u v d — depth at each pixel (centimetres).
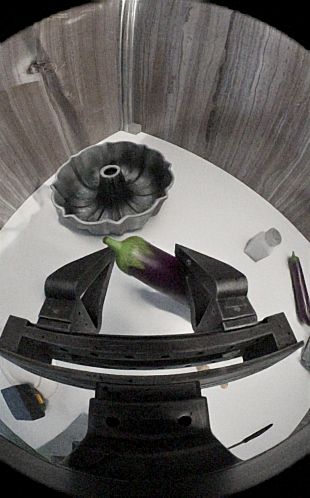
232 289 7.2
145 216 28.2
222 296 7.3
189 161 46.3
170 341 5.9
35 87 15.6
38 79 14.1
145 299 30.8
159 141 49.9
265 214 41.0
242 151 36.3
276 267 34.9
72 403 21.0
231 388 23.9
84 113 34.0
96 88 28.9
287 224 40.8
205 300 10.7
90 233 35.1
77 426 17.6
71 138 37.8
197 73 22.2
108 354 5.6
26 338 5.5
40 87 16.6
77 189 37.3
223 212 39.6
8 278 29.7
